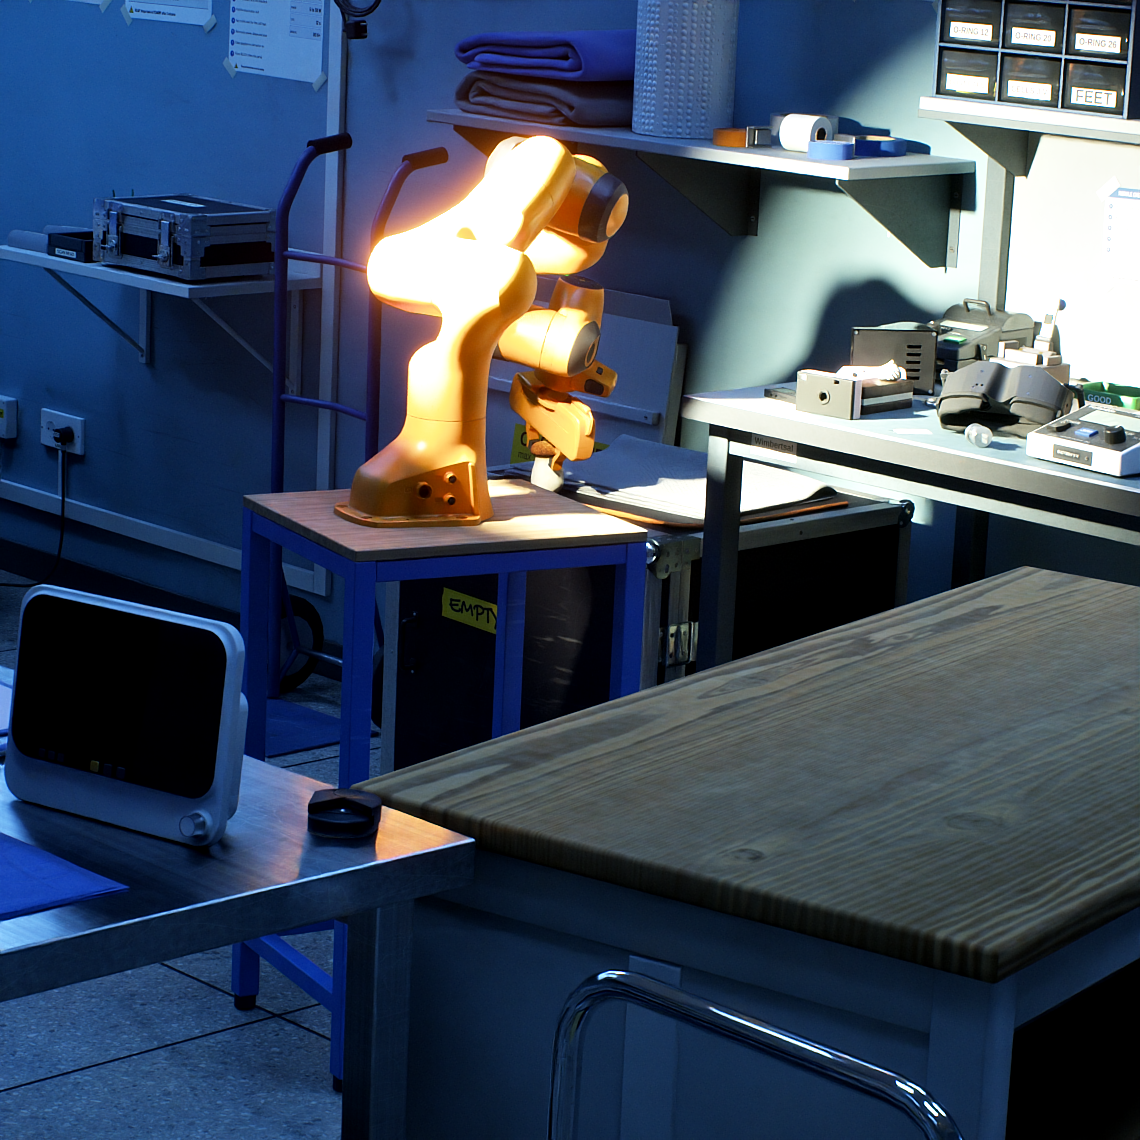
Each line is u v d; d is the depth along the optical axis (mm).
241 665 2599
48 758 2699
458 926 2781
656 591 4982
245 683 4687
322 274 6549
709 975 2636
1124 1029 3234
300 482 6694
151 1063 4576
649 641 4992
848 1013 2564
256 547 4644
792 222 5636
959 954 2477
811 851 2681
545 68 5627
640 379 5886
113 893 2501
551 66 5609
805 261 5625
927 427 4693
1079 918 2567
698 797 2818
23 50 7217
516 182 4581
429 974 2808
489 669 5246
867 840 2718
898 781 2894
